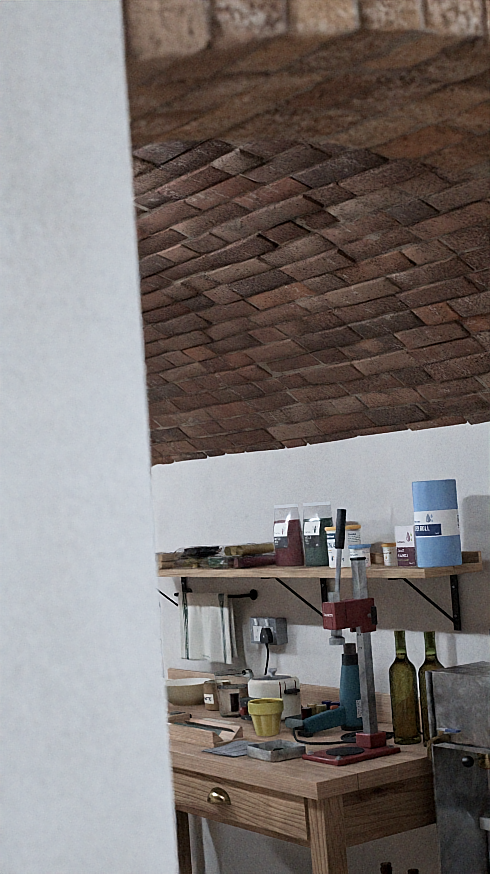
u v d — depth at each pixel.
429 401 3.475
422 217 2.686
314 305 3.268
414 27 1.113
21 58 0.892
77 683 0.875
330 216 2.808
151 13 0.954
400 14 1.104
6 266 0.872
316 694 3.983
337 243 2.928
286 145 2.514
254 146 2.542
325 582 3.969
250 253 3.073
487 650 3.425
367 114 1.394
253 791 3.233
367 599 3.315
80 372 0.898
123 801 0.887
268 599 4.236
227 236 3.028
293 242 2.979
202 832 4.606
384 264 2.940
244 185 2.741
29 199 0.886
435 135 1.471
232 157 2.593
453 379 3.327
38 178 0.892
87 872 0.866
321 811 3.017
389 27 1.096
